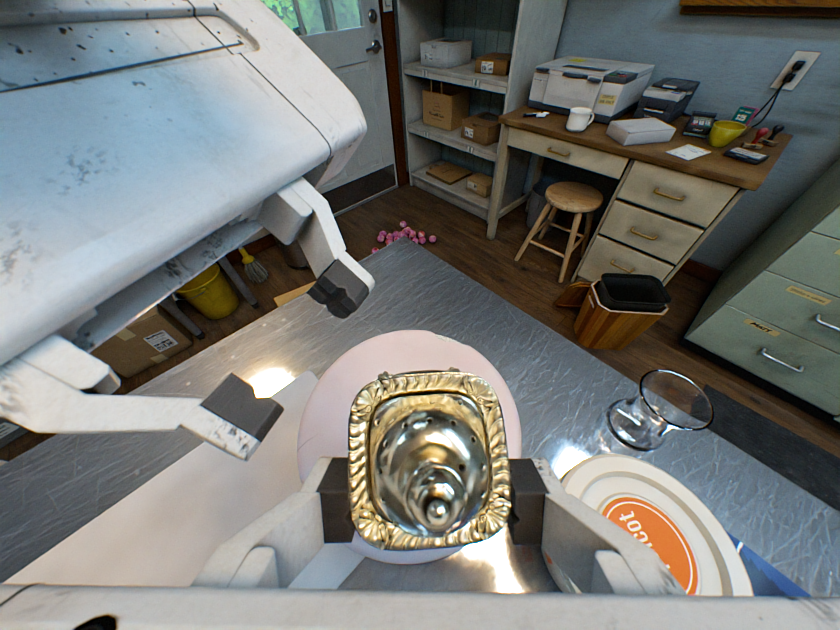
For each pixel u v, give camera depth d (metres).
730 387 1.282
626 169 1.229
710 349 1.268
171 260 0.090
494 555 0.273
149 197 0.067
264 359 0.425
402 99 2.190
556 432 0.342
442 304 0.481
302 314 0.479
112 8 0.075
